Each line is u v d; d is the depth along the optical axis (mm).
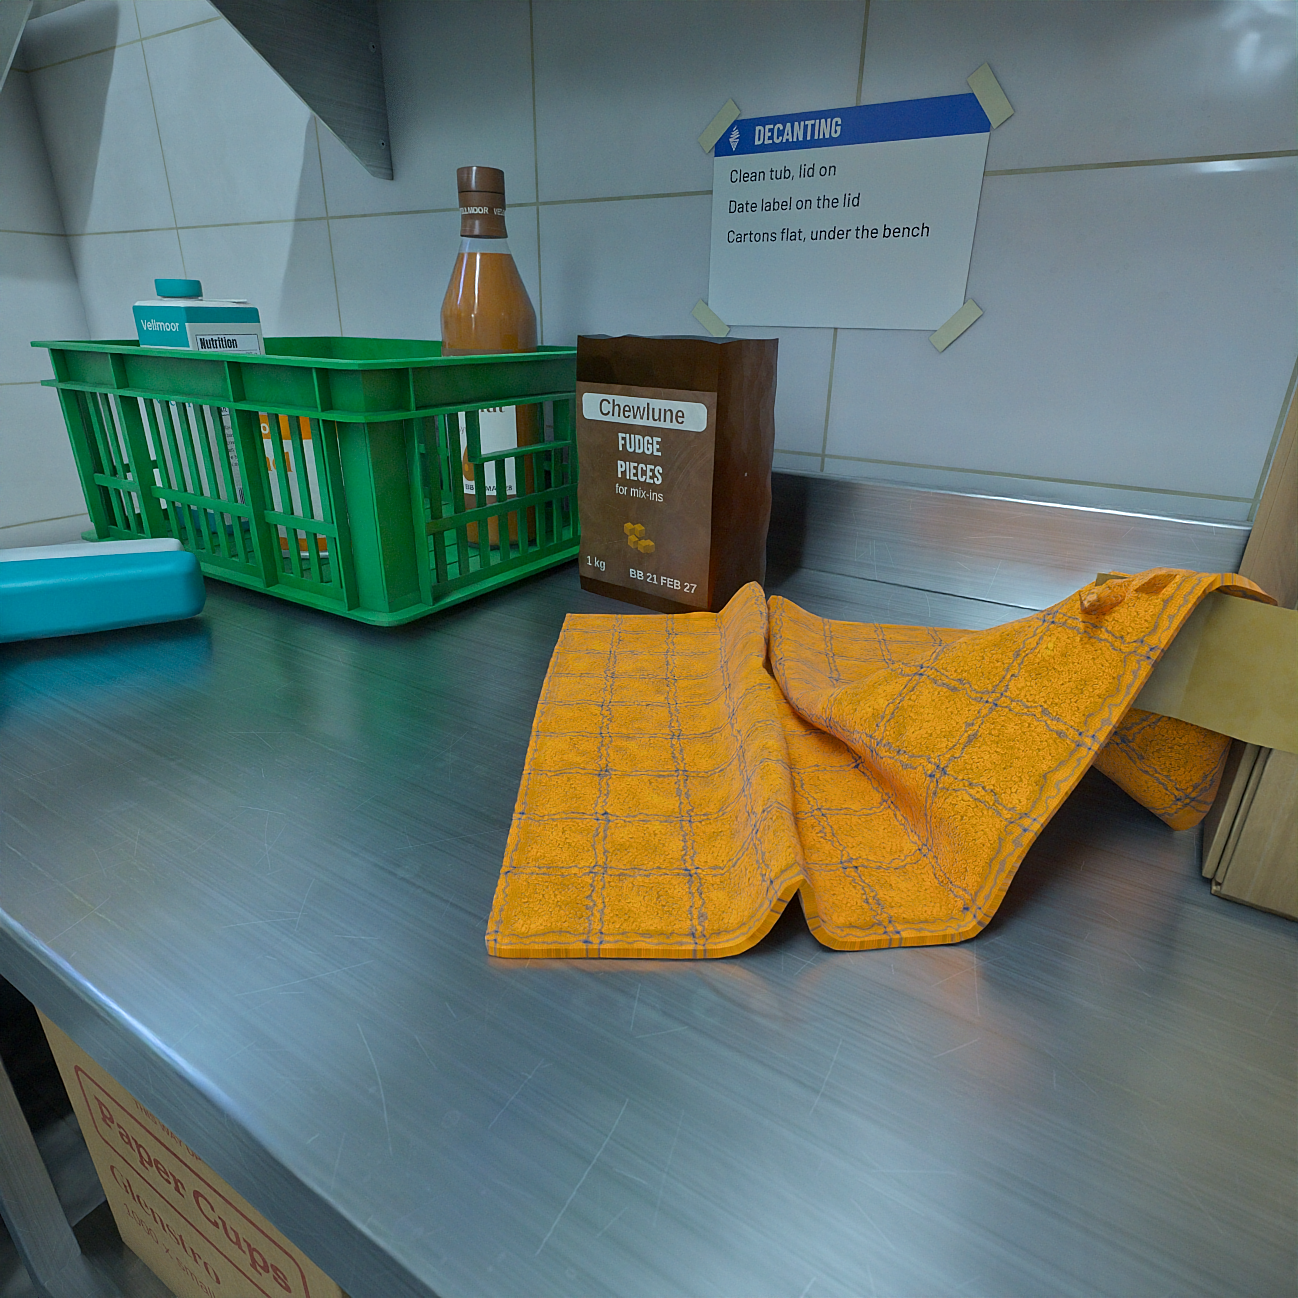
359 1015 245
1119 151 511
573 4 668
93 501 679
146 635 524
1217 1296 178
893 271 602
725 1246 186
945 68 546
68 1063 717
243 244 981
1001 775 285
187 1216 672
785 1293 177
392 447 502
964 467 621
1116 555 554
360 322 918
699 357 497
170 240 1055
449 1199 195
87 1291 795
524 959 267
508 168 751
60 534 1260
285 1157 205
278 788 360
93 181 1104
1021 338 573
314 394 497
